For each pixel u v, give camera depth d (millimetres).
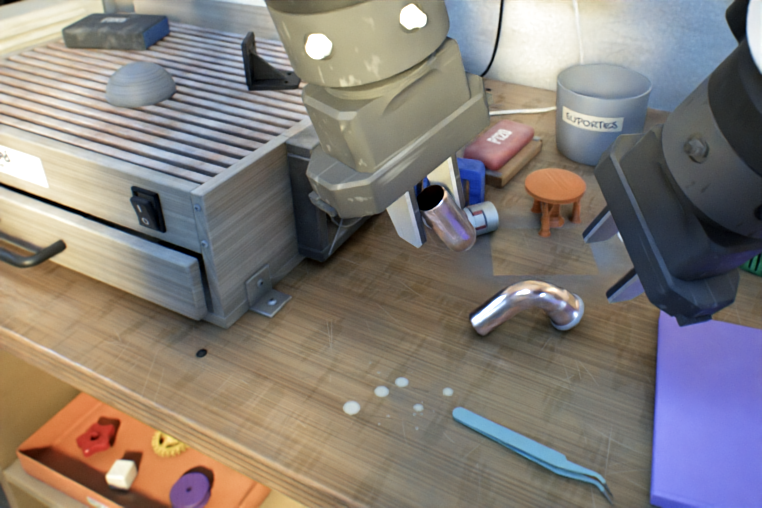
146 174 518
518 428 462
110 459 848
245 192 535
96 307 571
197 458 849
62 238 579
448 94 380
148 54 761
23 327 549
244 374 505
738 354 509
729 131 320
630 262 626
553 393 489
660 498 407
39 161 572
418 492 420
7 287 594
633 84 821
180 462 844
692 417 457
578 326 550
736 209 334
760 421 454
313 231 597
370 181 355
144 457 850
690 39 900
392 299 580
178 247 568
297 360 517
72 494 796
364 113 341
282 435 457
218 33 828
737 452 433
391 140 360
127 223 550
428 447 449
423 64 351
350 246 648
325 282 600
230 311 546
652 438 455
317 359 518
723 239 362
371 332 544
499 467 435
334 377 502
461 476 430
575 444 451
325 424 465
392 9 311
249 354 523
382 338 538
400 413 473
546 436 456
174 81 668
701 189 342
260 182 549
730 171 325
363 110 340
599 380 500
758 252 376
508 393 489
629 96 830
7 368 817
